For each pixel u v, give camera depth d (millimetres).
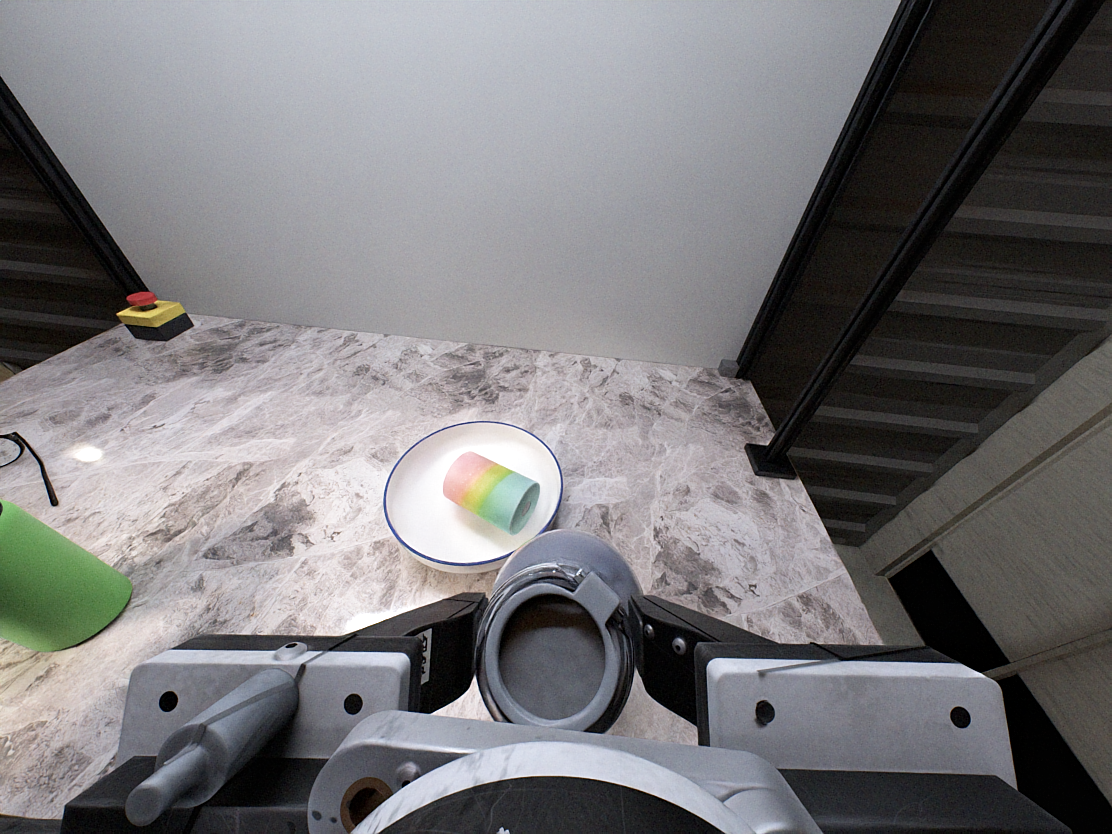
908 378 845
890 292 396
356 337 799
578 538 151
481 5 475
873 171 630
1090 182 607
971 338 789
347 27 502
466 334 794
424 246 682
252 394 642
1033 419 859
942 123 577
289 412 614
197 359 708
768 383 923
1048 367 811
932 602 1066
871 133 495
